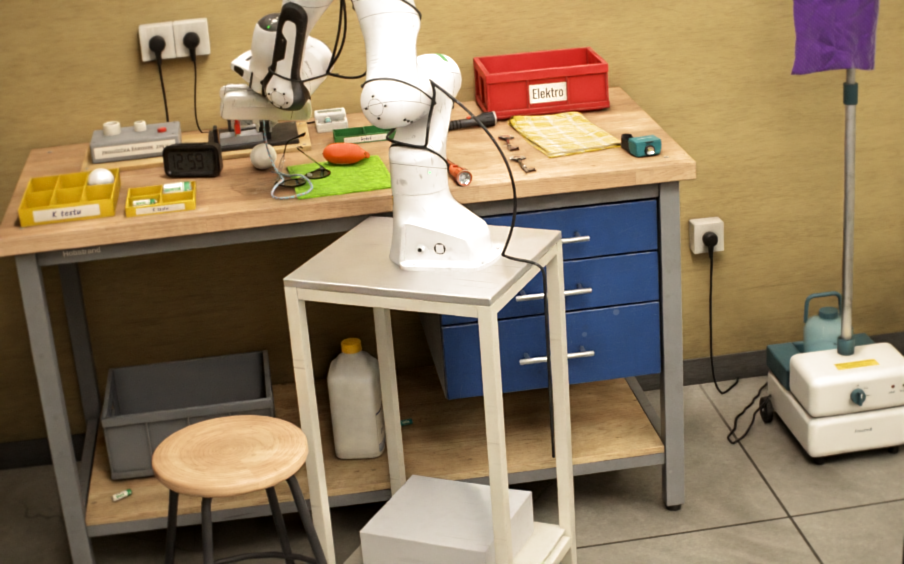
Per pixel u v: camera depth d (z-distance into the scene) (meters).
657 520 3.734
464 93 4.014
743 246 4.293
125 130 3.733
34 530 3.859
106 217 3.316
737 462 3.976
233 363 3.940
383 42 2.915
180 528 3.834
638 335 3.592
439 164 3.014
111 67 3.844
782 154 4.214
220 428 3.088
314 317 4.168
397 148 3.010
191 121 3.926
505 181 3.368
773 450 4.022
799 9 3.508
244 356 3.938
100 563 3.695
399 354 4.245
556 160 3.487
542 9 3.967
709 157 4.184
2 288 4.001
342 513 3.860
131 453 3.679
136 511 3.558
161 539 3.788
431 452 3.749
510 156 3.537
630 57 4.050
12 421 4.136
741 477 3.902
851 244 3.833
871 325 4.447
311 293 3.029
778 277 4.344
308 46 3.278
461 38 3.961
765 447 4.041
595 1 3.982
